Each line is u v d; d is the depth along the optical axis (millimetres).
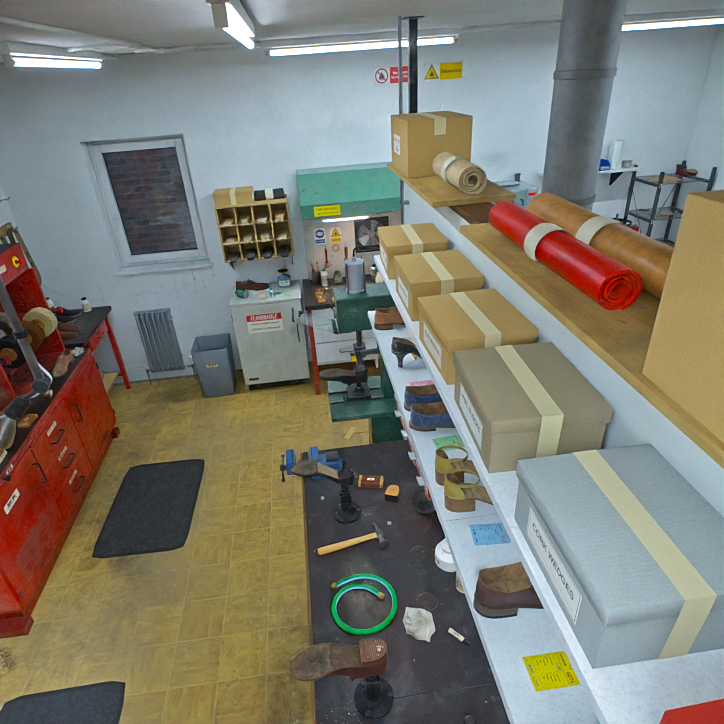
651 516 734
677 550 682
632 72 4277
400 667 1676
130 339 4943
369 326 2707
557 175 1587
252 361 4672
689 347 661
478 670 1652
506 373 1091
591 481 802
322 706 1588
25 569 2822
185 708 2448
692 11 3322
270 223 4525
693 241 634
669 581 644
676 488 778
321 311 4333
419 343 1512
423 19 2508
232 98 4045
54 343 3904
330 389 3103
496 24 3253
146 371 5014
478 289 1612
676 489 776
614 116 4433
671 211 4687
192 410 4650
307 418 4428
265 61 3948
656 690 657
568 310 969
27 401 1421
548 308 1011
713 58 4261
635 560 673
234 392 4823
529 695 905
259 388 4890
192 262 4715
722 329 604
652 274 941
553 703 891
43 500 3076
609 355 820
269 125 4168
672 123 4516
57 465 3281
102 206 4397
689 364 664
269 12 1759
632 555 680
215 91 4008
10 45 2076
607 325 907
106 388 4690
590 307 974
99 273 4600
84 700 2504
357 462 2559
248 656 2647
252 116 4122
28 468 2959
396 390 1780
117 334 4903
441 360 1326
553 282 1092
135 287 4699
